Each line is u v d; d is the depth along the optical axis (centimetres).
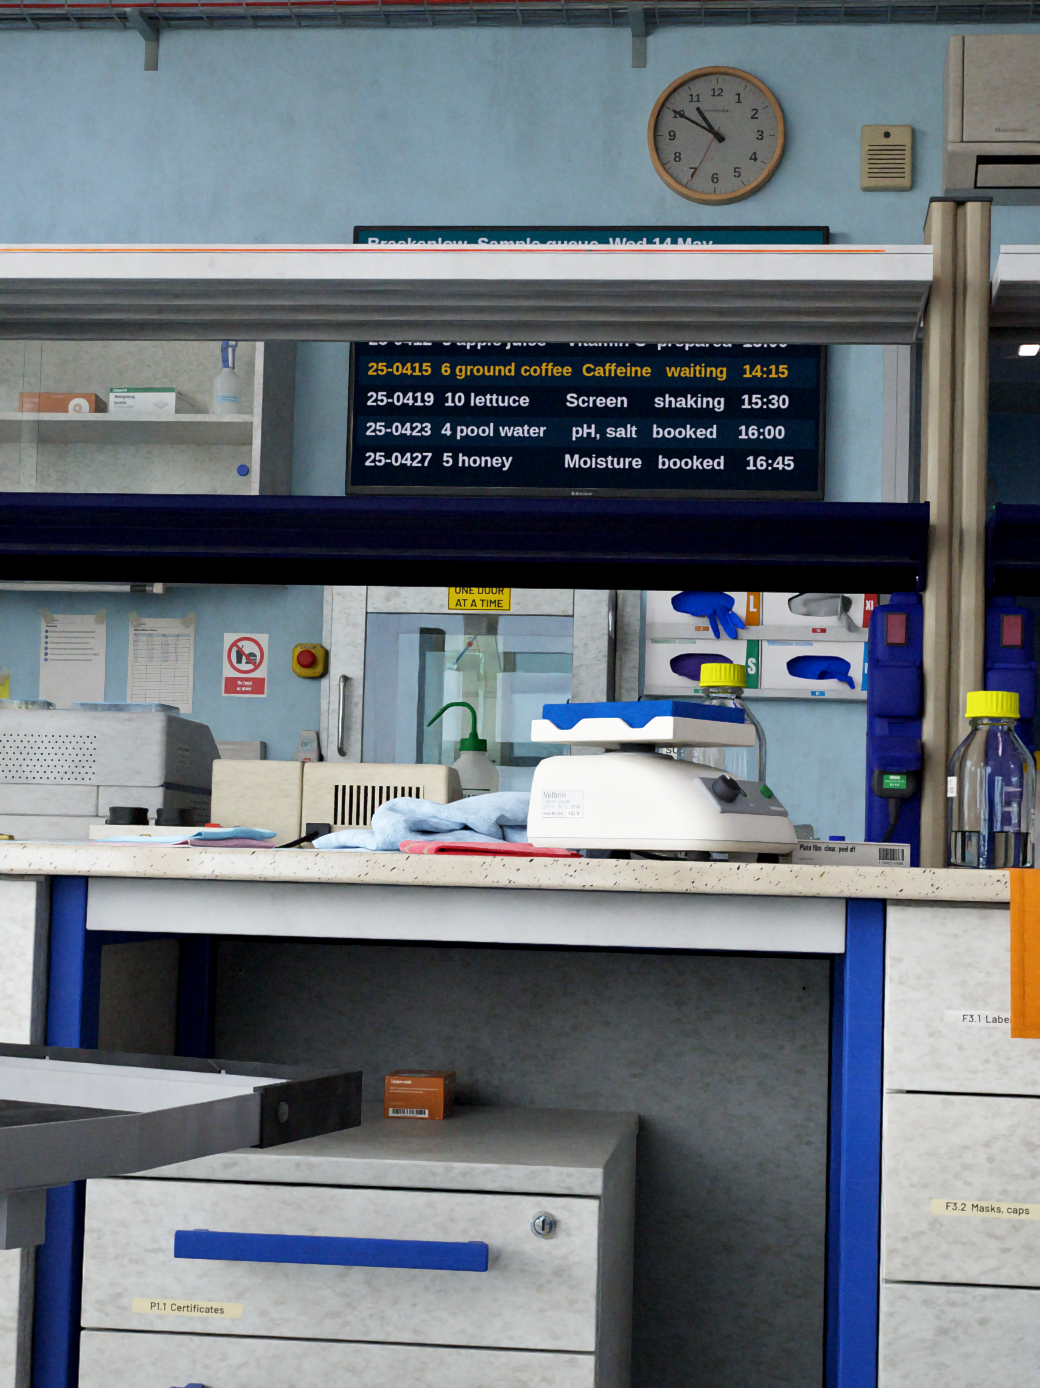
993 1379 198.5
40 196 568.2
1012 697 250.0
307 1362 205.8
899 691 270.0
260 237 562.1
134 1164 136.3
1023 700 268.5
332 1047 259.3
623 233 546.7
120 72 568.4
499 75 559.1
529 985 257.6
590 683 526.8
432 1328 204.9
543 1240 204.5
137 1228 208.1
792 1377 252.0
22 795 312.5
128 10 551.5
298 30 564.8
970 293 273.4
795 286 273.3
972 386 272.6
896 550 269.9
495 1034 257.6
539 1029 257.2
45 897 212.1
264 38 565.5
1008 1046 200.3
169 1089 162.6
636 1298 254.2
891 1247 200.1
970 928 201.3
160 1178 227.3
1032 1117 199.7
